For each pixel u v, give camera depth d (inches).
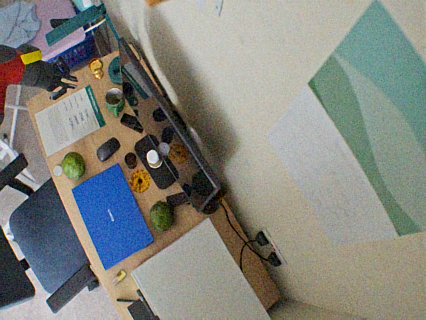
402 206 15.65
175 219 43.89
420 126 12.41
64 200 40.91
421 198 14.07
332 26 14.58
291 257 35.25
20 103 71.53
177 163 36.30
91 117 45.58
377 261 20.10
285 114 22.43
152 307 34.46
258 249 45.92
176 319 33.80
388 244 18.21
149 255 41.48
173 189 45.18
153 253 41.69
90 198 41.10
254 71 23.64
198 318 34.39
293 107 21.13
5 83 22.60
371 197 17.91
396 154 14.59
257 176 33.10
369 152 16.43
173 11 31.70
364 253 21.25
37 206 48.99
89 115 45.60
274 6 17.73
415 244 15.78
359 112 15.77
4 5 79.32
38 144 69.67
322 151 20.47
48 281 45.68
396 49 11.77
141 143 45.74
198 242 37.31
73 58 76.25
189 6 27.80
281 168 27.35
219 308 35.29
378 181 16.74
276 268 42.46
